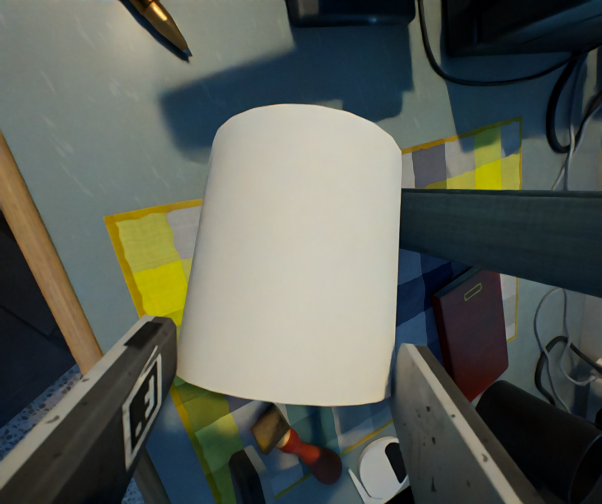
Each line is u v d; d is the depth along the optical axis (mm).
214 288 85
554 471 306
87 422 51
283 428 219
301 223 82
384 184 95
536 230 92
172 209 182
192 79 175
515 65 296
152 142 172
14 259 706
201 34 173
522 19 199
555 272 89
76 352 175
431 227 125
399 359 91
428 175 271
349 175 88
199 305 88
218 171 98
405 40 234
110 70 158
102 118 160
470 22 227
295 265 80
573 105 347
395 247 100
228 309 81
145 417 70
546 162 351
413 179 264
